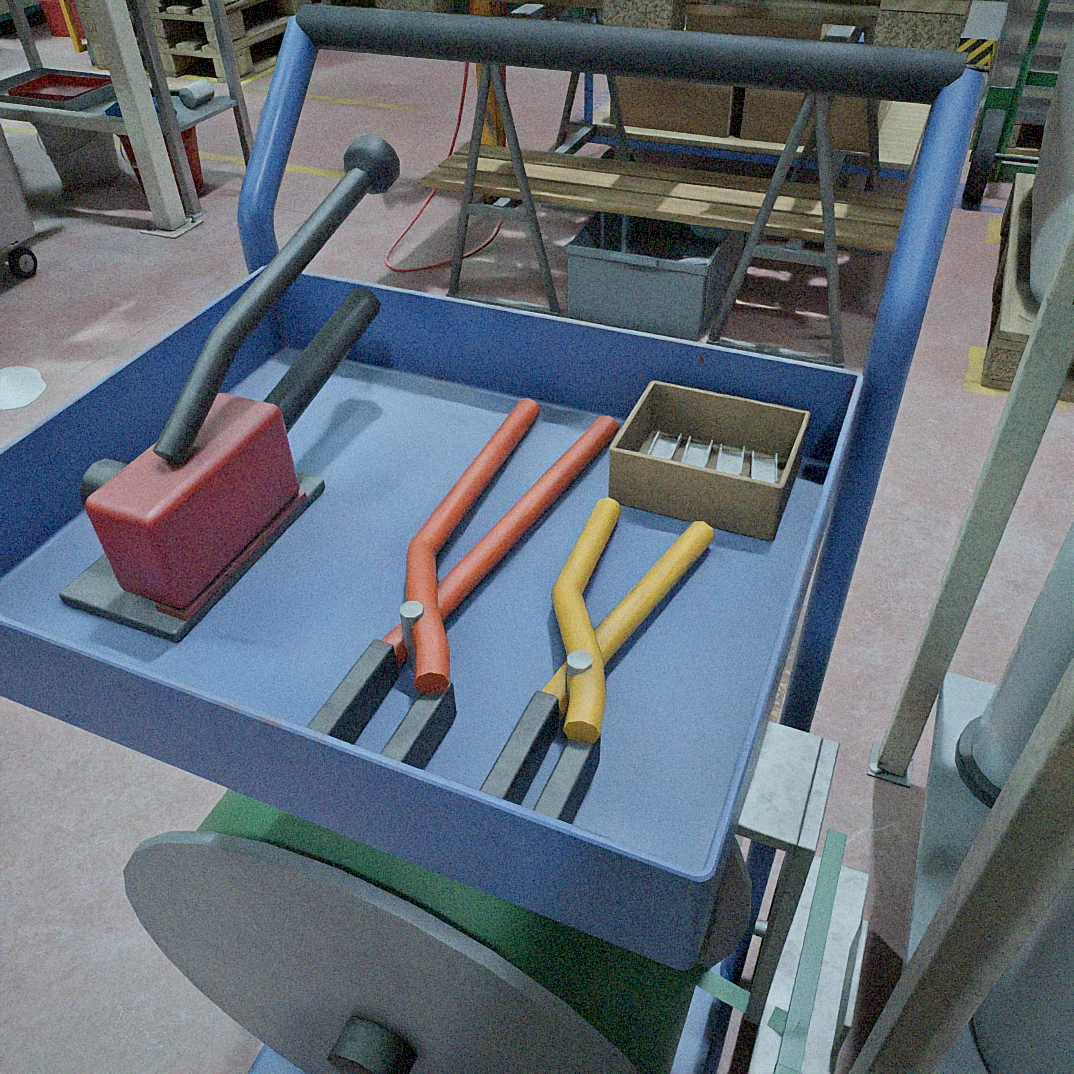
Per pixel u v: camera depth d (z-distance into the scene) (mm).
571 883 338
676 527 536
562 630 442
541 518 545
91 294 2572
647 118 2860
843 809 1297
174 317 2456
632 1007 586
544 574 509
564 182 2331
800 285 2499
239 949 677
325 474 583
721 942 759
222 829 623
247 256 667
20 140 3600
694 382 579
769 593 493
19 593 509
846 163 2511
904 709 1242
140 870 654
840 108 2624
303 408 546
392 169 558
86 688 406
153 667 465
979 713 1170
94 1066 1070
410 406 639
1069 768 453
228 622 488
